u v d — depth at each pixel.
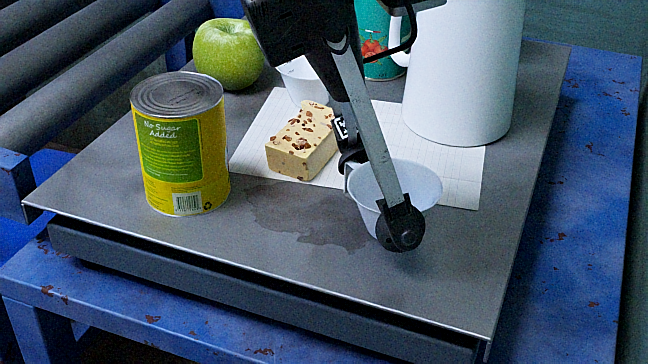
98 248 0.654
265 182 0.669
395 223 0.536
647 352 0.597
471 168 0.692
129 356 1.300
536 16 1.212
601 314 0.659
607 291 0.683
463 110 0.696
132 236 0.650
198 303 0.661
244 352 0.616
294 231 0.614
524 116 0.772
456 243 0.605
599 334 0.639
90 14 0.937
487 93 0.689
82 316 0.671
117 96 1.677
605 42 1.193
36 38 0.873
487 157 0.709
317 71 0.493
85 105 0.810
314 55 0.476
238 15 1.021
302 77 0.799
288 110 0.772
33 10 0.947
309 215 0.631
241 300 0.619
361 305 0.587
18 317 0.716
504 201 0.652
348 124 0.581
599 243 0.738
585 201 0.794
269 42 0.460
